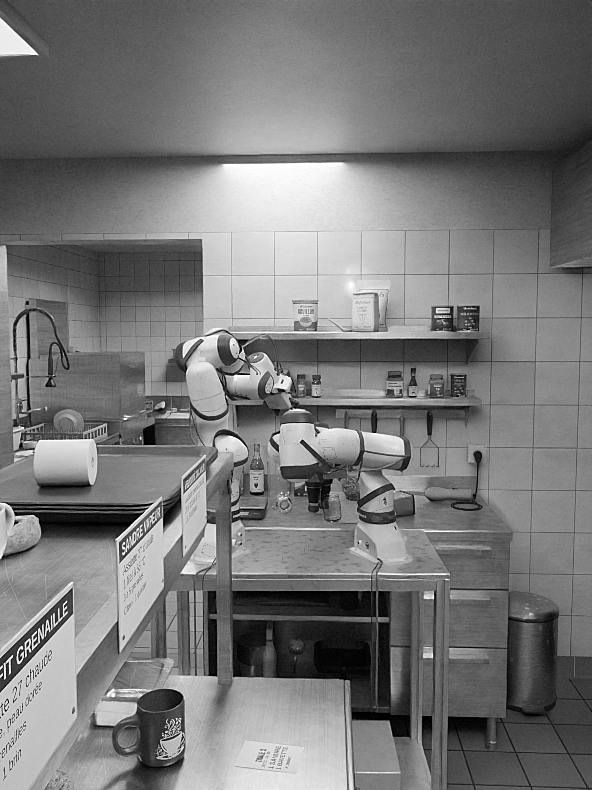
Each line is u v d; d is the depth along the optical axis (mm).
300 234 3188
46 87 2296
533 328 3167
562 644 3284
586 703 3058
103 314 6955
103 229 3233
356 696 2812
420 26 1847
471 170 3123
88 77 2207
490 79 2232
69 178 3222
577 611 3266
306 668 3049
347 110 2538
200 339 2233
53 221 3243
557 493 3225
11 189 3240
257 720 1330
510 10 1757
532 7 1741
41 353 5353
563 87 2306
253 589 2054
